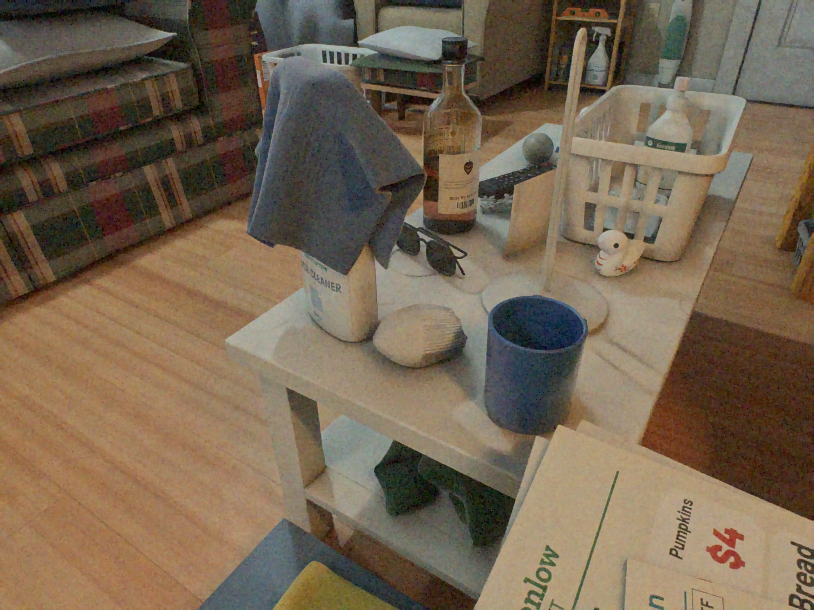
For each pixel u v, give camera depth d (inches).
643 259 29.51
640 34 112.52
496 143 89.67
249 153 71.65
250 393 42.10
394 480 27.63
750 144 87.27
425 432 19.65
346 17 109.61
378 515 27.29
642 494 13.30
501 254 30.21
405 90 87.99
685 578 11.54
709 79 109.50
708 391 41.48
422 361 21.60
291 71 19.51
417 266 29.29
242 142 70.53
